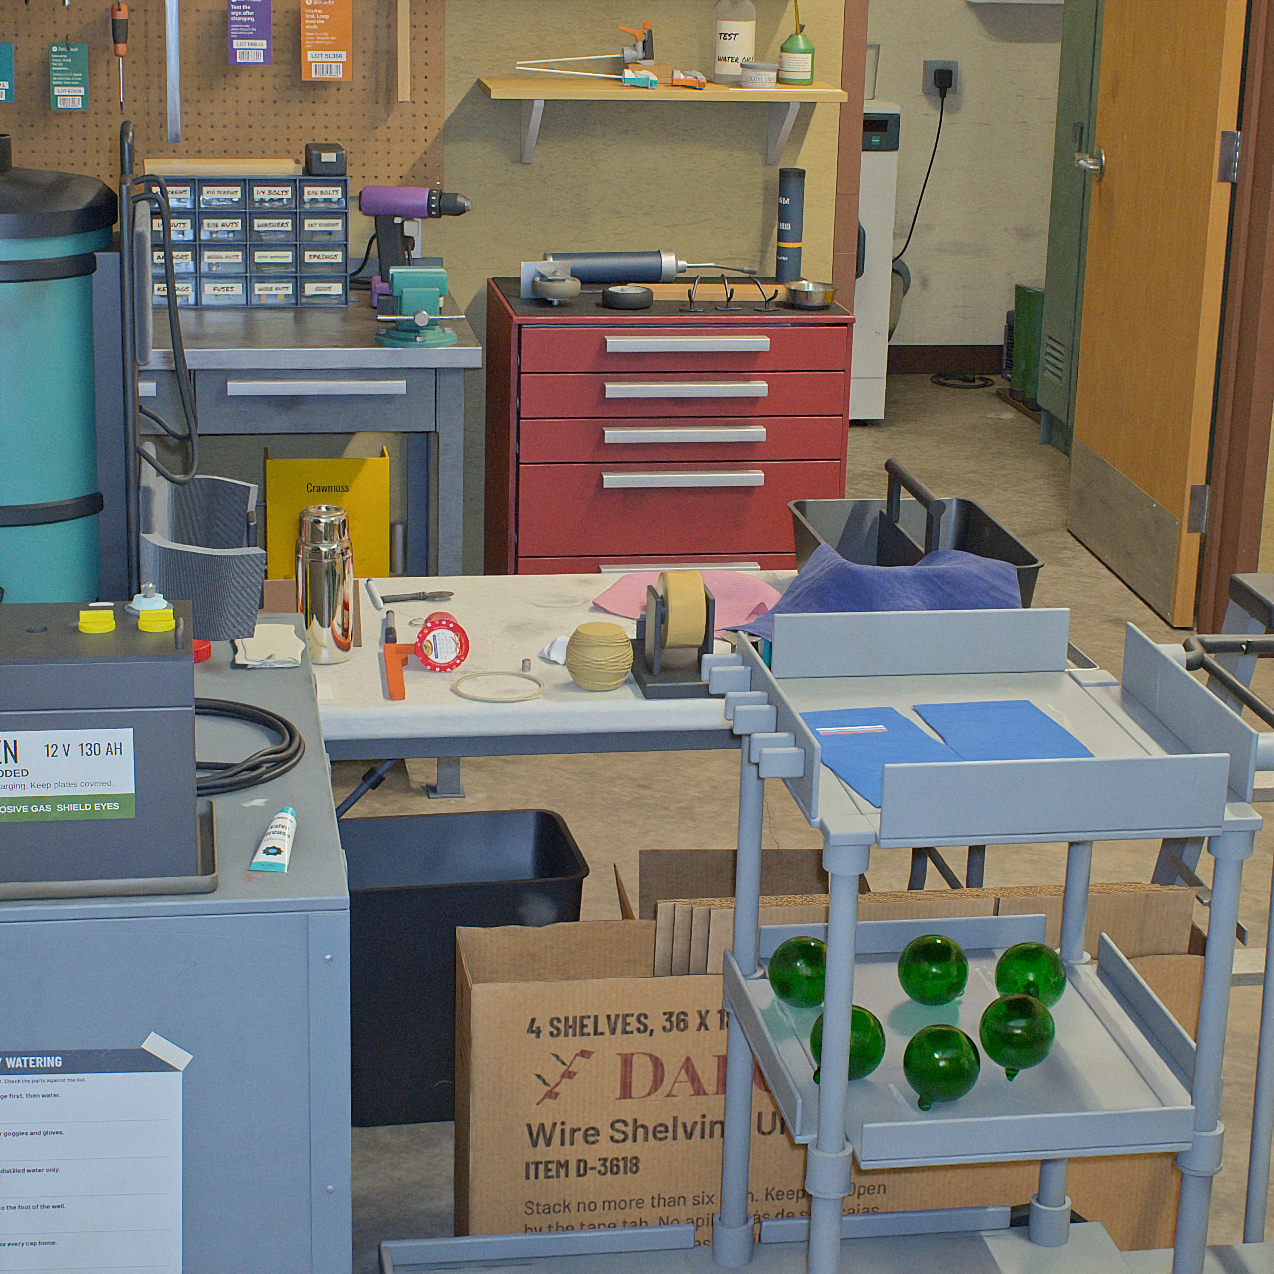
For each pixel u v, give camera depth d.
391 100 5.510
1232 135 6.064
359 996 3.831
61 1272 2.525
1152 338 6.524
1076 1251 3.249
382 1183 3.752
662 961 3.314
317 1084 2.509
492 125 5.583
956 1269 3.202
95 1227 2.517
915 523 4.081
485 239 5.649
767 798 5.252
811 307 5.373
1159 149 6.452
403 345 4.913
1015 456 8.097
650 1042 3.312
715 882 4.129
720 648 3.696
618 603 3.865
